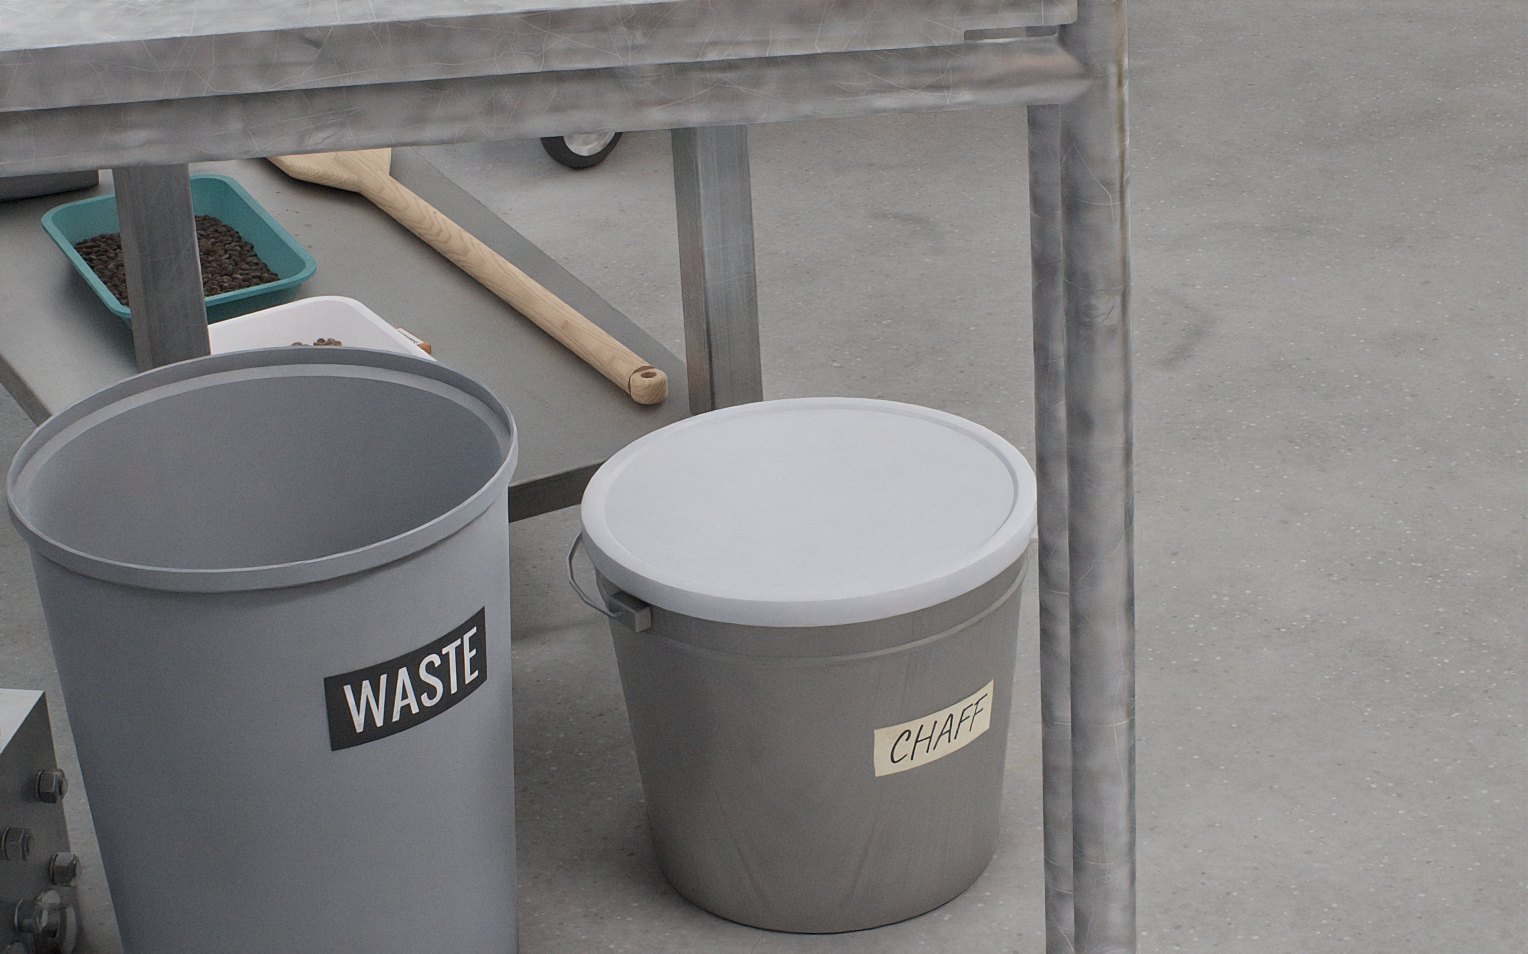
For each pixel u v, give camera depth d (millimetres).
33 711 2391
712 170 2569
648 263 3429
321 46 1273
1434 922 2420
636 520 2411
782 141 3679
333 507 2408
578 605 2859
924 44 1285
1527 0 3948
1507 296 3279
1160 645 2761
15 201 3107
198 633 2139
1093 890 1560
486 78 1396
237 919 2241
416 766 2220
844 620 2307
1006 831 2546
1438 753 2606
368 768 2201
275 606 2130
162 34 1331
